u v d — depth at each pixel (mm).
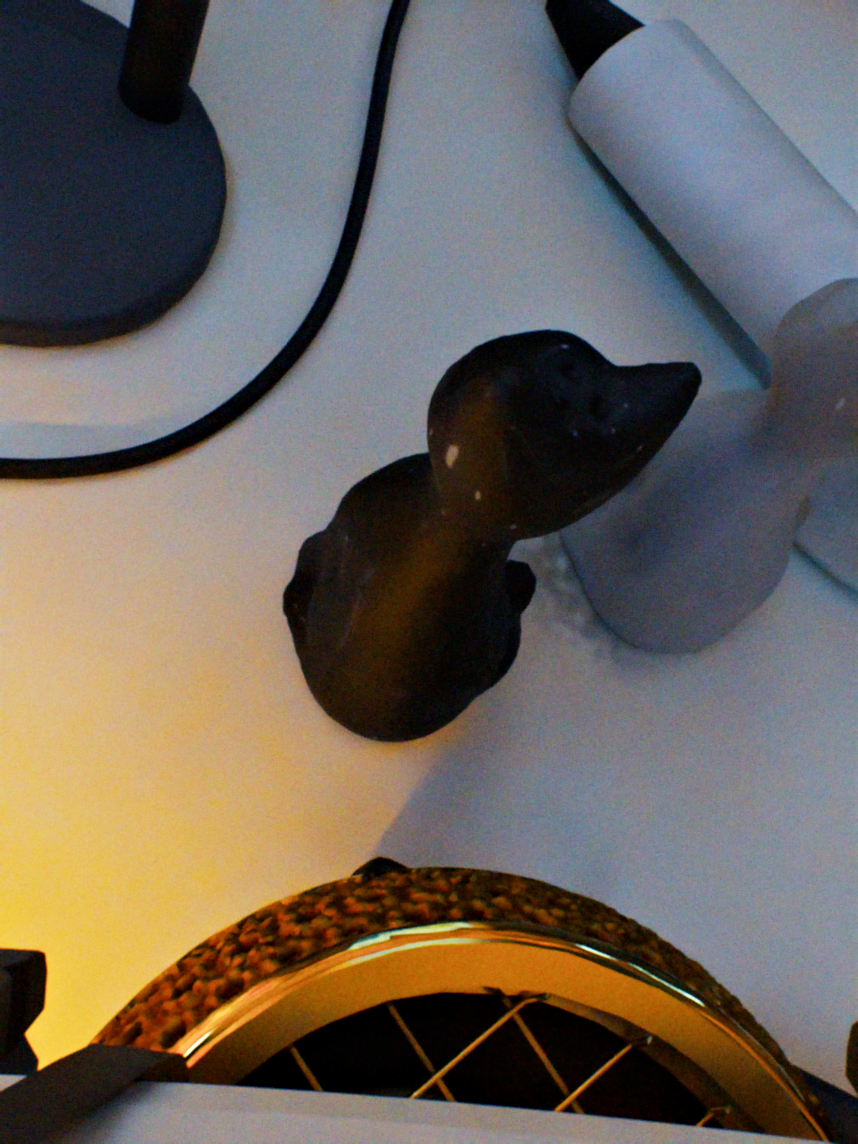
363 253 323
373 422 306
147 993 106
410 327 319
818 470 249
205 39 333
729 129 323
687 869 285
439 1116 68
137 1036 101
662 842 286
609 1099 131
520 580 256
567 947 102
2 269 278
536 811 280
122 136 298
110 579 272
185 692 268
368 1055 131
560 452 188
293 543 288
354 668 251
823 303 225
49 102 295
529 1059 132
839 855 298
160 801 258
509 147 350
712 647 309
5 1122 59
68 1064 69
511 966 100
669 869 284
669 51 331
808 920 289
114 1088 65
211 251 304
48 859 248
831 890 294
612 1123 70
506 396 178
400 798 272
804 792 301
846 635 321
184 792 260
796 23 400
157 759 261
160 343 297
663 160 325
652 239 353
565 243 343
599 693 296
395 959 98
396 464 238
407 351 316
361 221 322
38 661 262
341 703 261
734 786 297
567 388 191
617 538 285
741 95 331
